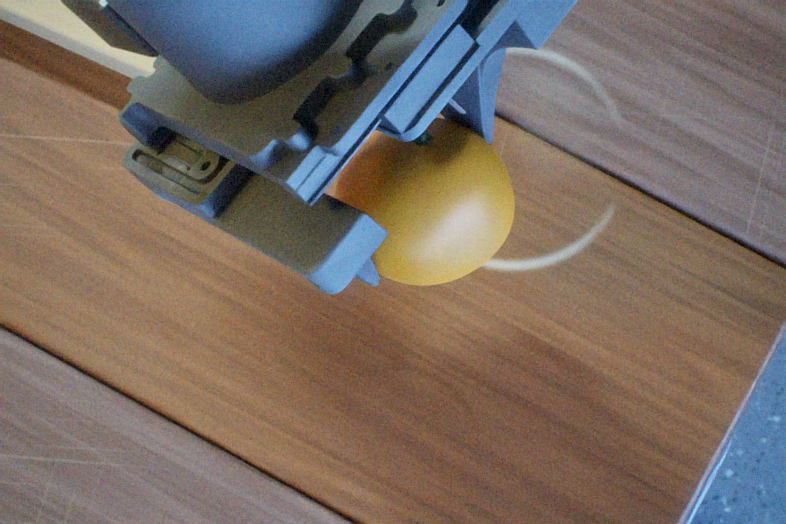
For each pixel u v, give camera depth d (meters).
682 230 0.721
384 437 0.707
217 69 0.550
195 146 0.596
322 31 0.547
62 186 0.724
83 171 0.725
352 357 0.713
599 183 0.724
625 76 0.732
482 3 0.556
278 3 0.539
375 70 0.541
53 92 0.731
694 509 1.017
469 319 0.715
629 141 0.727
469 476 0.705
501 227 0.650
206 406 0.709
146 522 0.702
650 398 0.710
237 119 0.556
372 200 0.640
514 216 0.722
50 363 0.712
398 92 0.540
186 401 0.710
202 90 0.564
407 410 0.709
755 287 0.717
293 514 0.702
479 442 0.707
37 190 0.724
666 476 0.705
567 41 0.734
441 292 0.717
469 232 0.642
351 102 0.539
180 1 0.534
